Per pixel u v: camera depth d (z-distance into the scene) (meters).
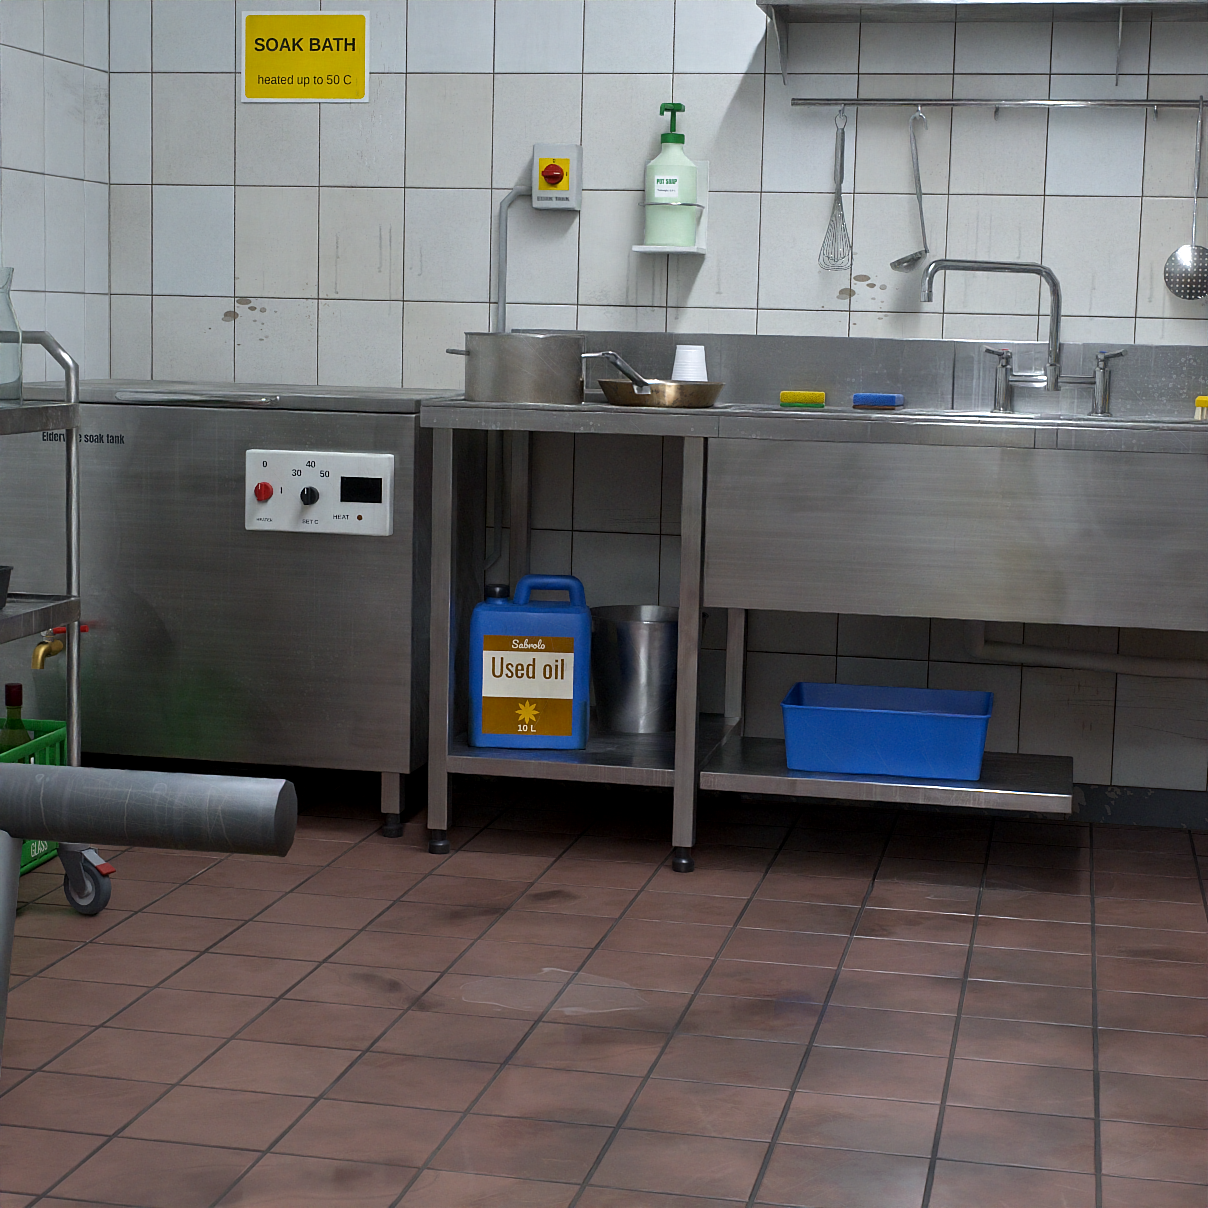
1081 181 4.731
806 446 4.196
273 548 4.537
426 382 5.074
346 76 5.025
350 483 4.450
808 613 4.956
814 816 4.884
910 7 4.535
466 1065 3.202
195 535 4.568
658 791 5.073
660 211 4.795
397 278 5.060
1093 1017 3.503
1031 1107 3.085
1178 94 4.671
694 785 4.337
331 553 4.513
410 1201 2.705
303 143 5.068
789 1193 2.758
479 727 4.496
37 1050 3.222
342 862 4.371
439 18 4.972
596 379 4.971
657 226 4.802
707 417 4.224
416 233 5.039
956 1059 3.280
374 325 5.083
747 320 4.909
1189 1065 3.278
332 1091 3.081
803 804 5.005
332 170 5.062
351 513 4.458
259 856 4.404
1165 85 4.674
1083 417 4.619
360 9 5.006
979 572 4.157
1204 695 4.801
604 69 4.910
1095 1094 3.149
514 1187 2.756
